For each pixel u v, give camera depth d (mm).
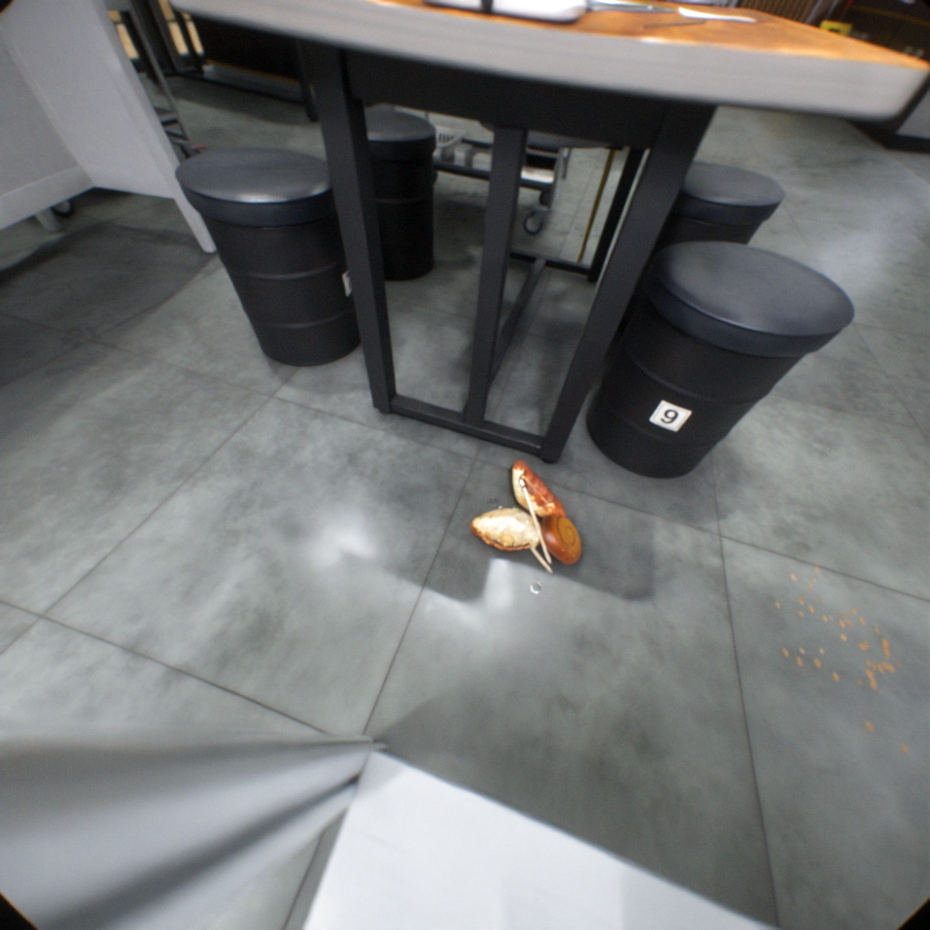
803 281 687
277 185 792
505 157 500
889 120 3330
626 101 431
